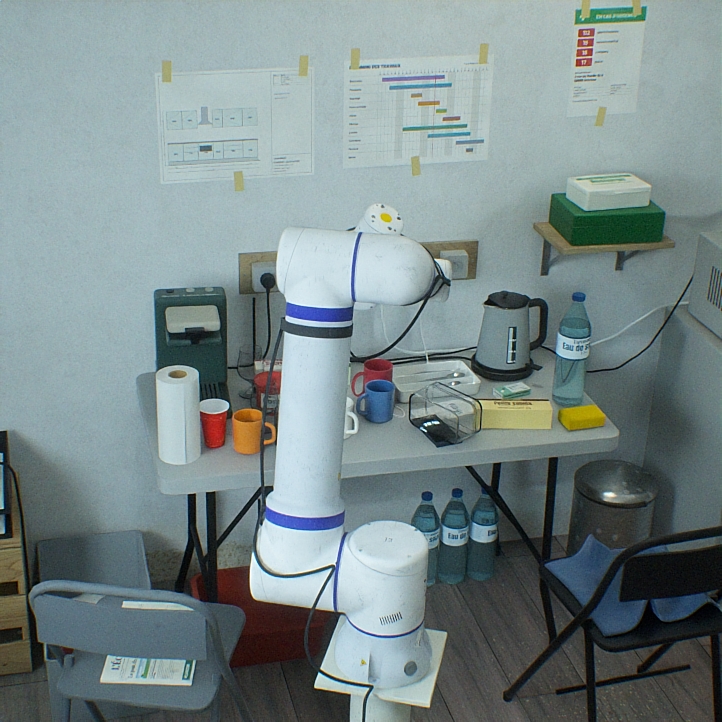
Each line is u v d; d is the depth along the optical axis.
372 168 3.612
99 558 3.875
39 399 3.670
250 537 4.038
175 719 3.457
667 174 3.842
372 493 4.076
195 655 2.705
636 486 3.867
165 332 3.455
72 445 3.756
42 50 3.267
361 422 3.461
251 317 3.718
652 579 2.925
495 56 3.558
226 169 3.511
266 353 3.690
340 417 2.524
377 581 2.502
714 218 3.945
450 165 3.664
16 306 3.537
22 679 3.587
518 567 4.137
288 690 3.574
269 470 3.222
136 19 3.289
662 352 3.977
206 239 3.584
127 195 3.478
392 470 3.307
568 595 3.235
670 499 4.004
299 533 2.522
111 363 3.675
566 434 3.433
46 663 3.330
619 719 3.508
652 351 4.099
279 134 3.504
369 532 2.572
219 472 3.205
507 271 3.853
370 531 2.576
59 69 3.296
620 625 3.116
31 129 3.343
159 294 3.440
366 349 3.852
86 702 3.199
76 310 3.582
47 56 3.276
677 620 3.148
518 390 3.614
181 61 3.360
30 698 3.518
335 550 2.543
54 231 3.472
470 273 3.806
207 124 3.445
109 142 3.405
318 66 3.452
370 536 2.559
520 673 3.667
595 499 3.850
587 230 3.616
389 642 2.561
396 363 3.785
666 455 4.006
